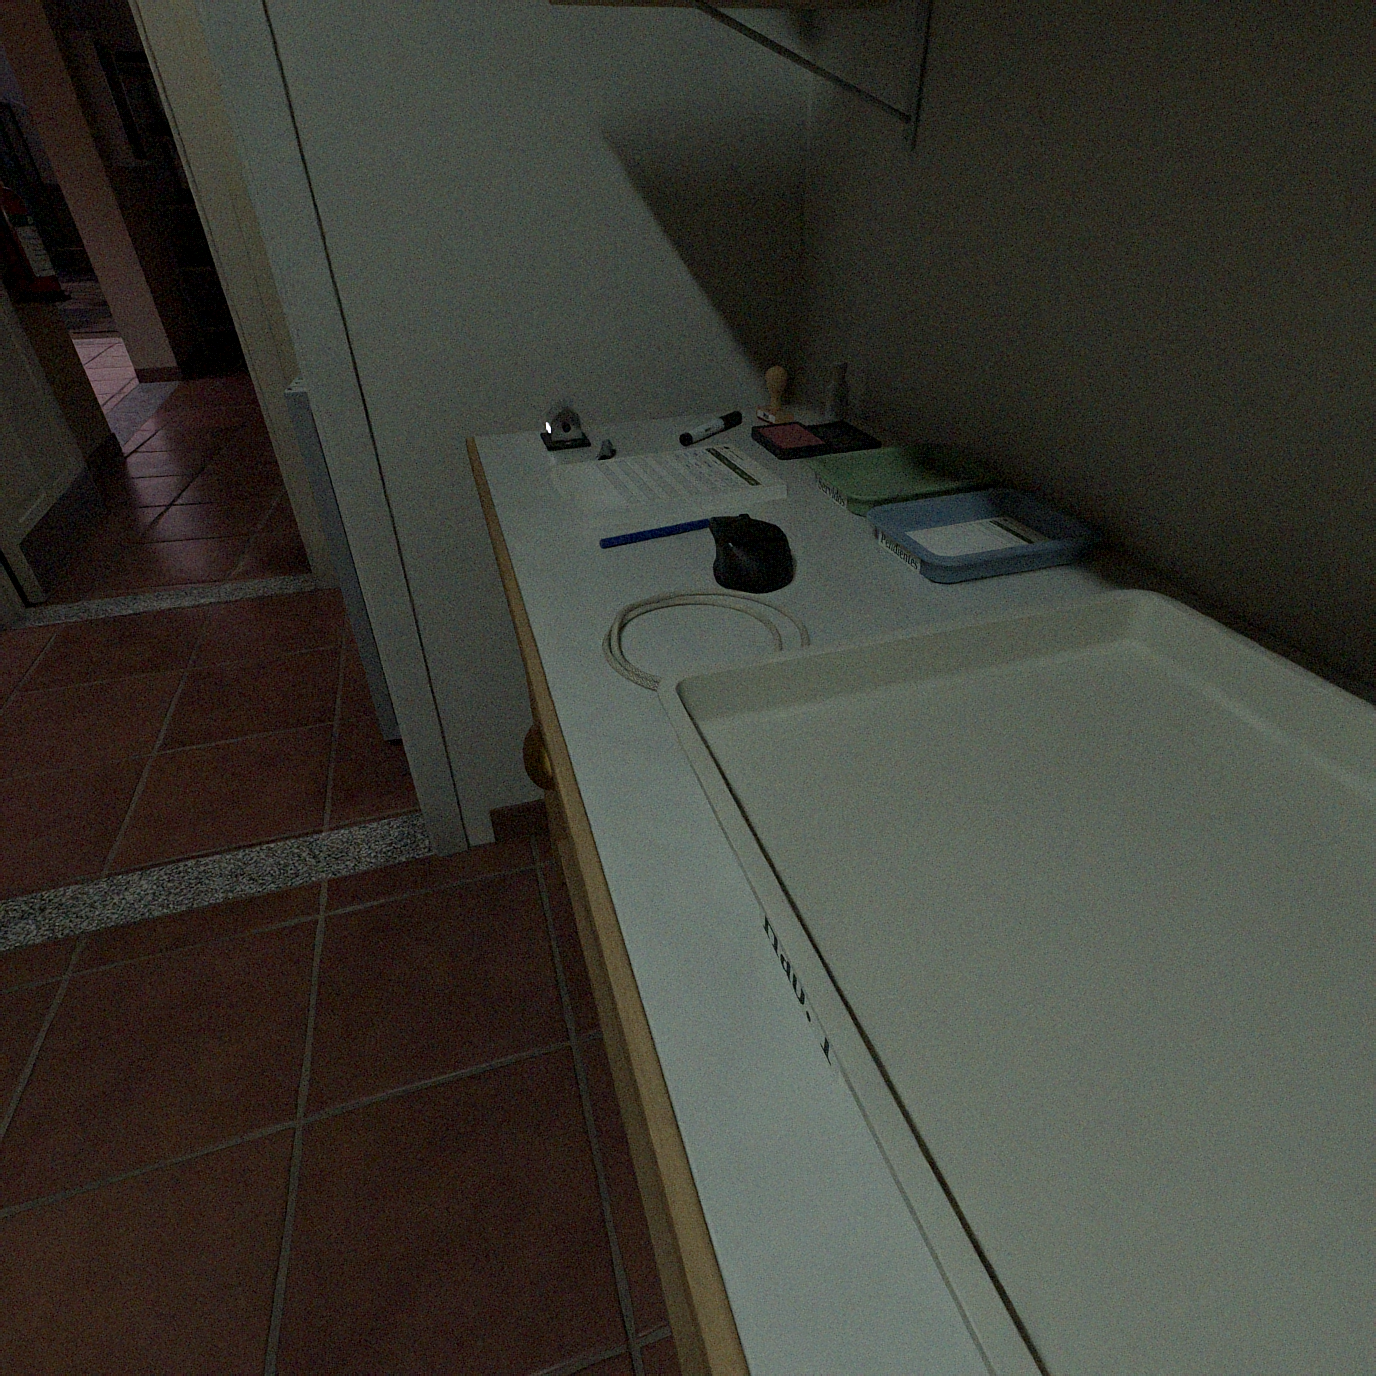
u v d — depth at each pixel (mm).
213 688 2299
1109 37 711
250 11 984
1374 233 546
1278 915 416
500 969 1485
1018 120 823
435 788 1630
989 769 515
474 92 1089
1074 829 469
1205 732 543
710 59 1145
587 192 1183
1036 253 827
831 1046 317
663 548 824
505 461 1069
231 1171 1208
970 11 864
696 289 1293
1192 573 716
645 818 489
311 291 1139
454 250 1172
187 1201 1177
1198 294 668
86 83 4750
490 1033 1378
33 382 3062
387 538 1343
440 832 1692
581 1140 1228
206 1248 1127
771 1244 299
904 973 389
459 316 1216
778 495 933
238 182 2202
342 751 2042
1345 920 413
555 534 860
